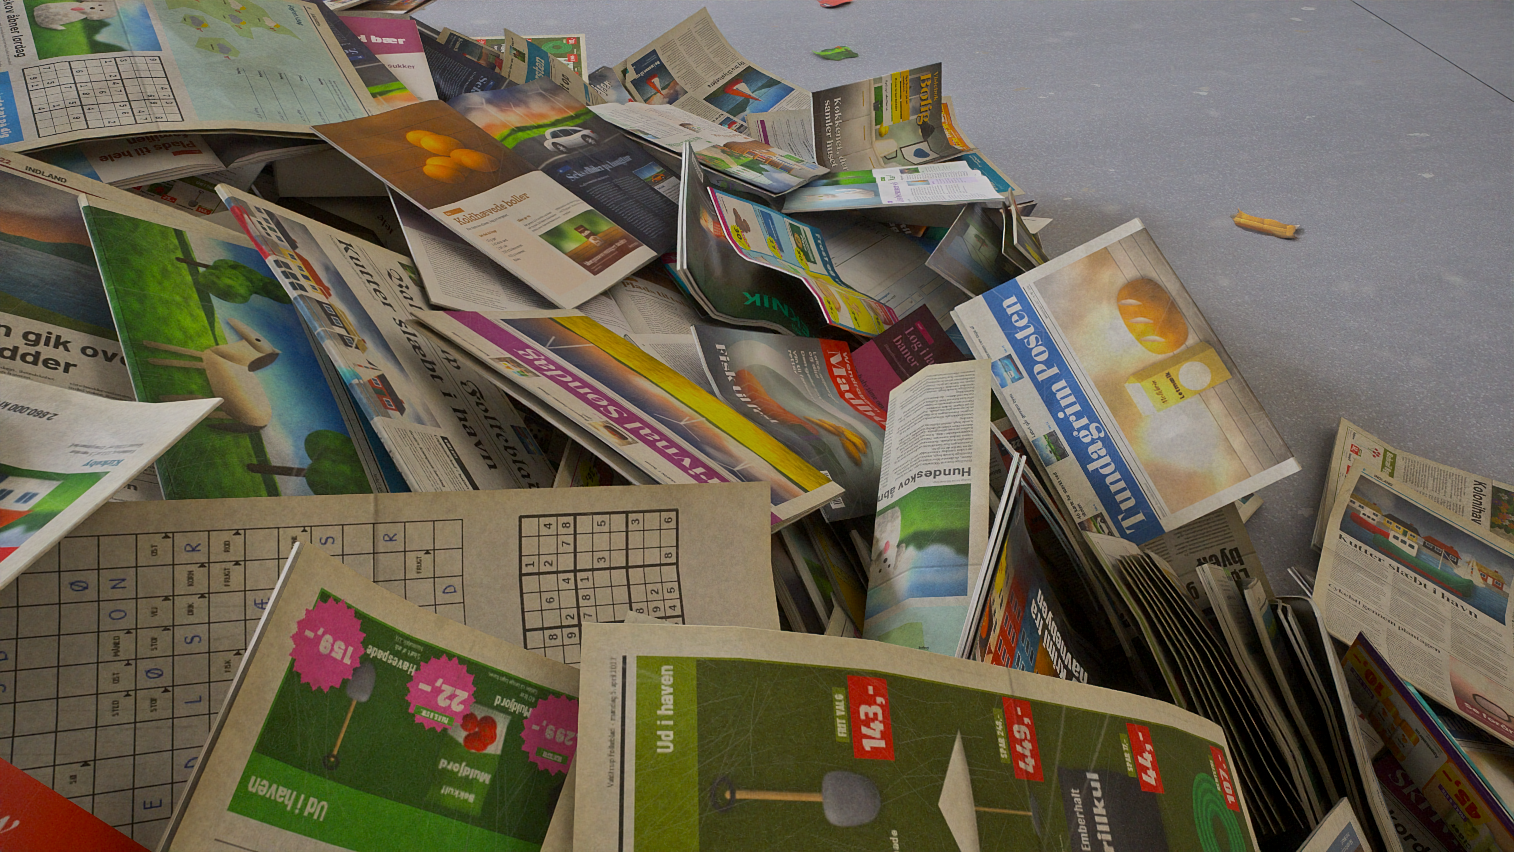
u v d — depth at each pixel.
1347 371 1.539
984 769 0.429
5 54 0.899
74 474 0.366
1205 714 0.713
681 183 1.134
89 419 0.397
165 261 0.656
